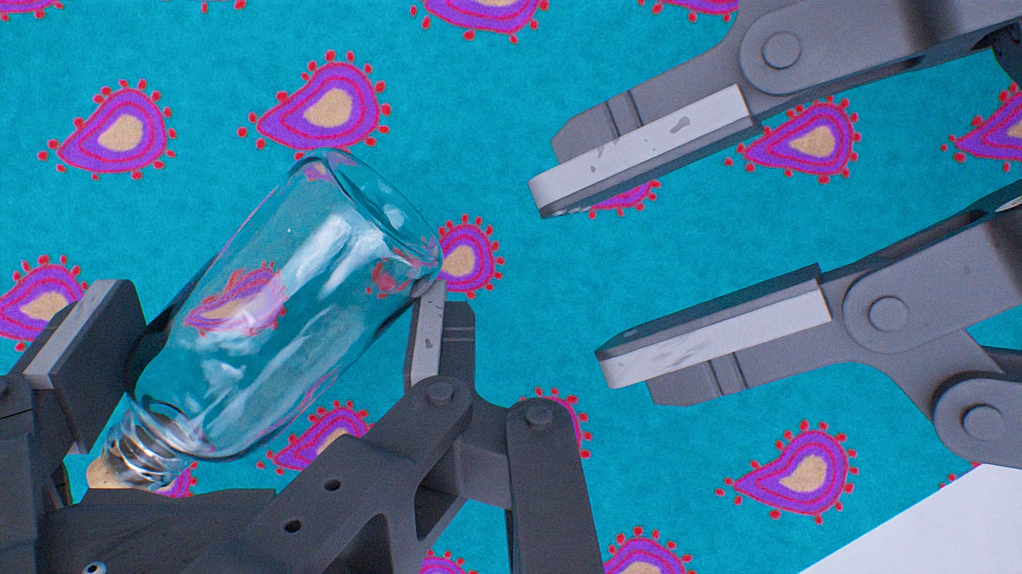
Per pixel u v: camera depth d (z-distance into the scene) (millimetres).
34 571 101
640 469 241
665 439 240
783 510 240
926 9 99
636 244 235
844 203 231
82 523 118
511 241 237
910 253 108
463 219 238
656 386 128
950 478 236
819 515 239
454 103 235
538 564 112
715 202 233
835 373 235
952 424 106
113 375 172
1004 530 240
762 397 237
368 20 234
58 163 243
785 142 231
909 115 228
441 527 145
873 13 103
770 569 242
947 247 104
